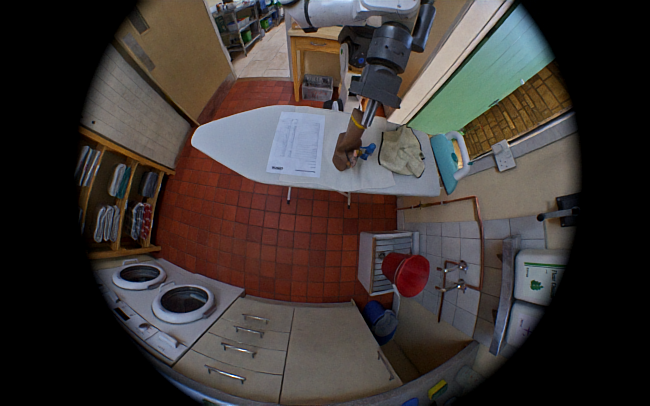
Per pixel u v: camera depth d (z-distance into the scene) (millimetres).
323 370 284
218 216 1031
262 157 373
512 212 291
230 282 863
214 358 205
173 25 379
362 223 1214
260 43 2055
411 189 409
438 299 553
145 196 773
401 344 648
